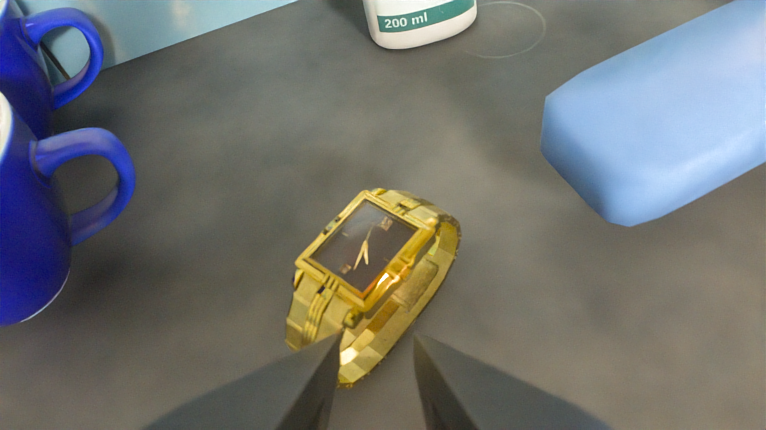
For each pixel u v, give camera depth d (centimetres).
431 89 27.7
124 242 25.0
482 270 21.1
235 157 27.2
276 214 24.5
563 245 21.1
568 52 27.7
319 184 25.1
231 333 21.3
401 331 19.9
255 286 22.4
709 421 16.6
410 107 27.2
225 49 33.0
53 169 20.1
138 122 30.2
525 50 28.4
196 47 33.7
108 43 33.2
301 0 34.9
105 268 24.3
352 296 15.7
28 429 20.2
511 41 29.0
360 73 29.5
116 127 30.3
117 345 21.8
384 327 20.1
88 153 20.2
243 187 25.8
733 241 20.0
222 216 25.0
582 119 17.9
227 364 20.5
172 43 34.6
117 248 24.9
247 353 20.6
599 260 20.5
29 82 26.4
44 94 27.9
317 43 31.8
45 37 31.7
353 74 29.5
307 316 16.4
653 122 17.3
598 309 19.4
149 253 24.4
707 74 18.2
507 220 22.3
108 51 33.6
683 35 19.5
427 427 12.5
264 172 26.2
